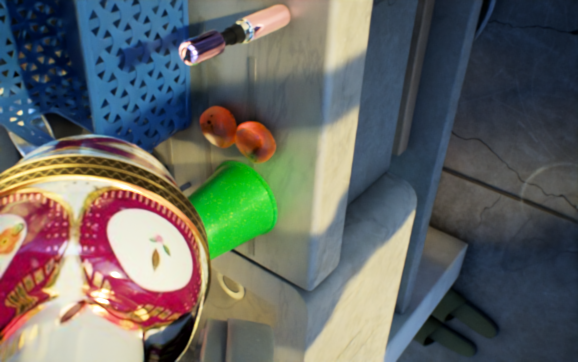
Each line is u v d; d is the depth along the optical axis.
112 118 0.489
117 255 0.084
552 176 1.268
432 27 0.927
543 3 1.120
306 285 0.592
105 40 0.449
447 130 1.012
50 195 0.087
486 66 1.246
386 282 0.810
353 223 0.697
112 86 0.474
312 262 0.572
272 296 0.638
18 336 0.079
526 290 1.446
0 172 0.861
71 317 0.080
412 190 0.773
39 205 0.085
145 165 0.102
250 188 0.548
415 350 1.798
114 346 0.080
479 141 1.337
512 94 1.239
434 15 0.916
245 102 0.523
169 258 0.090
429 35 0.936
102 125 0.480
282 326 0.653
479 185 1.392
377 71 0.637
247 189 0.546
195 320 0.097
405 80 0.962
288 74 0.476
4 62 0.662
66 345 0.076
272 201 0.557
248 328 0.087
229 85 0.525
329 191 0.534
